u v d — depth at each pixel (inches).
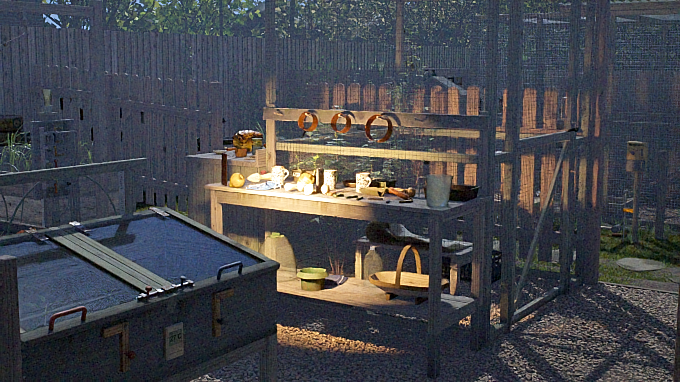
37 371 82.33
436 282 153.40
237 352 108.03
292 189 171.41
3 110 336.80
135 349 92.86
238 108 454.15
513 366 164.00
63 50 357.93
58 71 338.13
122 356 90.51
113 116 322.61
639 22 373.16
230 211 211.54
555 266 245.70
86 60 368.17
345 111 182.77
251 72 460.55
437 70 433.30
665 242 277.77
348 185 178.86
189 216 219.50
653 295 214.37
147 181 314.16
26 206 274.53
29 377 81.61
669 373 159.49
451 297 170.18
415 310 161.00
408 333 182.60
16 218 278.52
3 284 76.44
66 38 359.21
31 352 81.57
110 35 378.25
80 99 362.46
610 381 155.22
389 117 176.86
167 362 97.07
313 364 163.30
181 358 98.94
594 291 217.87
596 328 187.21
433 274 153.56
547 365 163.44
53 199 249.79
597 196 220.17
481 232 167.77
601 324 190.45
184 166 304.93
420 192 171.94
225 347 105.33
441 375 157.80
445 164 245.54
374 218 159.24
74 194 252.44
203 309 101.41
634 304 206.44
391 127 174.46
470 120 166.72
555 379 156.60
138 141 316.59
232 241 115.81
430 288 154.24
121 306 90.93
